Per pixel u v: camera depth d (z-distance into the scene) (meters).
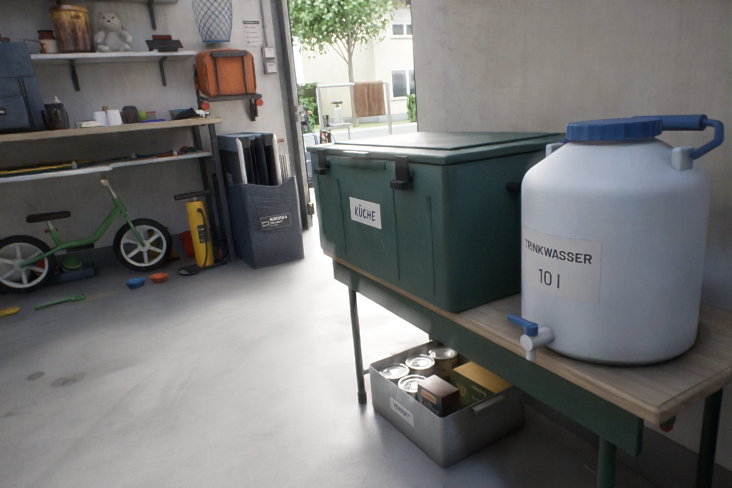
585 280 0.624
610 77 0.935
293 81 3.223
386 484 1.089
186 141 3.076
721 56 0.770
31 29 2.608
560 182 0.624
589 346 0.644
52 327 2.130
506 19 1.125
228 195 2.832
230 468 1.180
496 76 1.185
